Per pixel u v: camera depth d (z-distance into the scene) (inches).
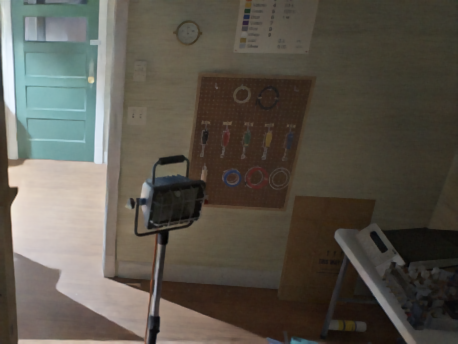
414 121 118.83
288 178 128.16
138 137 128.87
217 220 136.77
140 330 127.48
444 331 82.93
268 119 122.03
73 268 152.56
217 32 115.27
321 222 131.59
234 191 131.53
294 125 121.90
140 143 129.53
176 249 142.41
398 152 122.57
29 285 144.60
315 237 132.87
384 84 115.94
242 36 114.96
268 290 142.92
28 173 218.45
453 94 115.09
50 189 203.71
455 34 109.52
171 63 119.61
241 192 131.42
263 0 111.09
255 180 129.46
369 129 120.94
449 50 111.09
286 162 126.32
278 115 121.30
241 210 134.57
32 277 148.19
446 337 81.61
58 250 161.80
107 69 210.30
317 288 136.67
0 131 49.02
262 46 115.41
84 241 166.95
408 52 112.29
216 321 130.73
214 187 131.70
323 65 115.70
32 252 160.62
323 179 127.95
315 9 110.64
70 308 135.29
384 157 123.54
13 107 222.07
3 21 206.62
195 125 124.73
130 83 122.92
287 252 134.89
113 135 128.75
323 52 114.45
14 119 224.54
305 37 113.44
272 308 135.62
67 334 126.01
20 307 135.56
